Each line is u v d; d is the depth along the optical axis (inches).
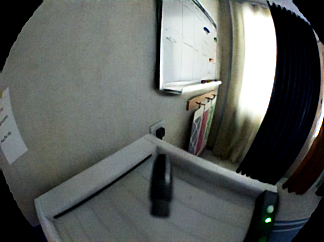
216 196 6.60
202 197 6.69
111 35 7.21
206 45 22.92
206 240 3.41
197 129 30.83
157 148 10.78
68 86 6.05
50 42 2.92
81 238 2.10
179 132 25.60
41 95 4.07
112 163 8.16
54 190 3.92
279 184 29.88
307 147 19.58
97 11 4.61
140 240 3.55
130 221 4.73
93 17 4.76
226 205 5.70
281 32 11.69
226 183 7.01
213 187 7.41
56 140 6.00
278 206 18.93
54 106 5.40
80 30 4.63
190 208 5.93
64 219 2.73
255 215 3.77
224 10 27.29
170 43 13.04
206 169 8.00
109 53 7.99
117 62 9.08
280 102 25.00
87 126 8.60
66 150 6.99
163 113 18.15
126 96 11.45
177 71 16.57
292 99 18.92
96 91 8.44
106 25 6.24
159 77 13.79
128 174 8.41
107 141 10.97
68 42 4.38
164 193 4.87
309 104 13.18
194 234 3.99
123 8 6.27
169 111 19.43
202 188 7.37
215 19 25.54
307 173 12.79
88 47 6.11
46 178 4.70
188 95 23.67
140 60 11.17
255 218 3.48
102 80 8.56
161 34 11.02
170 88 15.33
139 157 9.17
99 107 9.20
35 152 3.93
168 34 12.04
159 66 13.11
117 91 10.32
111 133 11.18
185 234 4.09
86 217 3.97
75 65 5.90
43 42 2.29
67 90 6.08
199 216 5.27
